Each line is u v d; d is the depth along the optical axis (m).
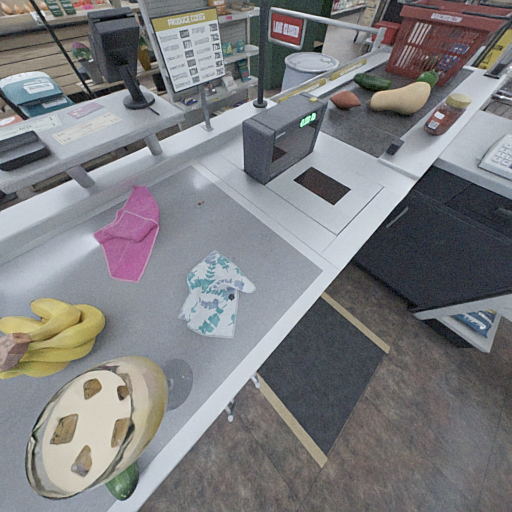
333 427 0.930
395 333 1.154
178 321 0.367
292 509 0.800
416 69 0.961
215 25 0.484
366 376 1.038
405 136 0.688
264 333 0.357
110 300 0.388
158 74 2.057
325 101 0.524
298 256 0.443
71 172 0.461
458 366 1.068
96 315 0.330
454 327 1.043
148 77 3.157
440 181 0.689
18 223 0.445
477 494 0.824
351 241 0.466
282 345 1.113
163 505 0.803
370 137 0.705
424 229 0.833
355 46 4.086
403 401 0.987
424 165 0.602
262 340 0.352
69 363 0.331
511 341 1.135
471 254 0.762
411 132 0.702
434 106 0.835
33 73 1.540
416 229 0.859
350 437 0.915
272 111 0.493
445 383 1.027
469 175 0.617
